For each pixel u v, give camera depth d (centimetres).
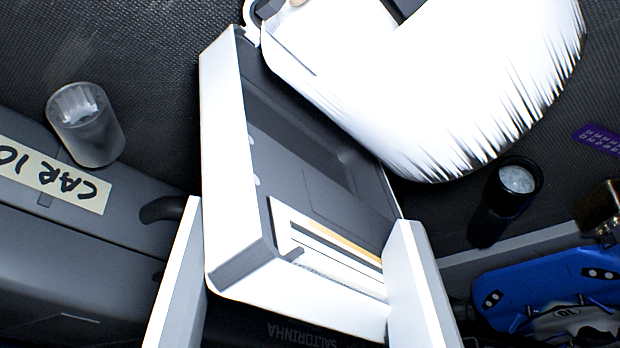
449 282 50.4
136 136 29.1
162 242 31.9
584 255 39.1
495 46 13.4
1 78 24.3
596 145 28.0
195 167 32.3
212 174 12.1
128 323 29.0
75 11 20.3
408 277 12.0
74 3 19.9
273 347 36.8
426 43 12.4
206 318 32.6
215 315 33.3
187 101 25.9
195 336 10.2
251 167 11.3
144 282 29.7
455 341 10.0
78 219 27.5
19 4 19.8
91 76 24.2
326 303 11.7
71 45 22.1
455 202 36.0
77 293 25.9
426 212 37.7
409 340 11.3
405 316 11.8
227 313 34.2
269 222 11.0
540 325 48.2
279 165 13.3
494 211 30.8
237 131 12.3
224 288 10.5
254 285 10.3
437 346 9.8
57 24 20.9
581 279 40.1
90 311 26.6
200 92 15.2
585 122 26.5
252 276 10.2
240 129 12.2
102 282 27.4
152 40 21.9
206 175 12.3
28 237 24.7
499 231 33.9
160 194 33.1
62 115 24.4
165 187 33.7
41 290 24.4
